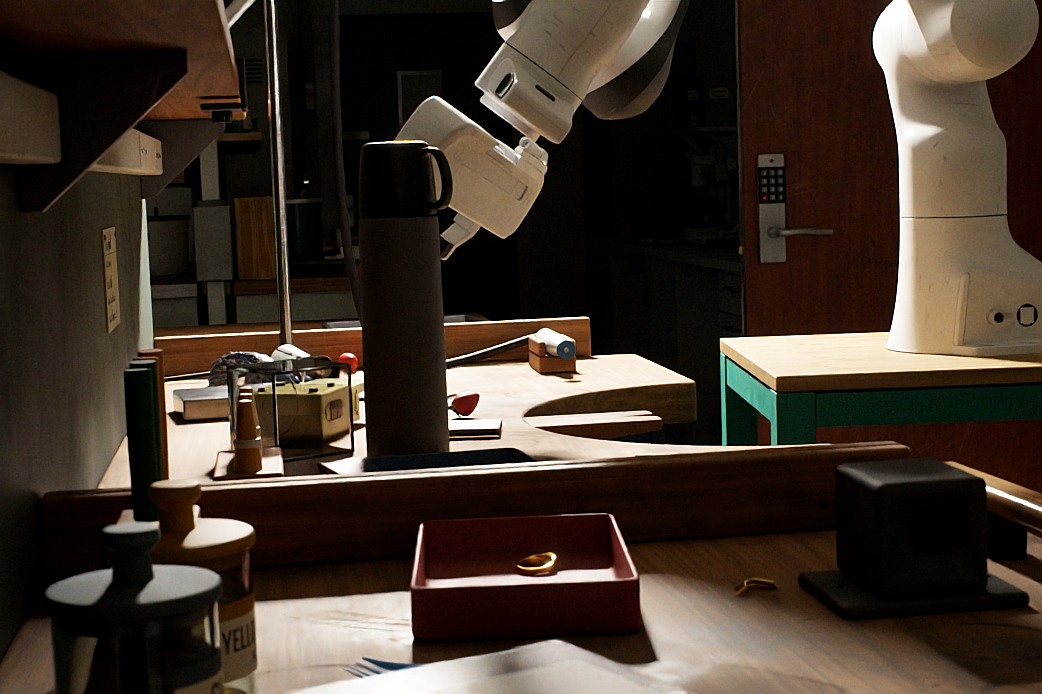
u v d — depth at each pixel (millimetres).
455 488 1034
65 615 617
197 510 951
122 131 993
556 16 1489
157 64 992
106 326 1482
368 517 1028
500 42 9354
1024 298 1760
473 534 1009
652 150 8536
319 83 9038
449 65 9324
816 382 1628
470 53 9335
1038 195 4031
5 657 849
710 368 6630
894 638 825
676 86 8148
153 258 5299
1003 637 820
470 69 9343
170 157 1988
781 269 3954
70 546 1003
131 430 840
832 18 3915
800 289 3965
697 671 782
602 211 8691
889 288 3997
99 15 779
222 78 1262
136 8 754
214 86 1358
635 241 7654
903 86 1808
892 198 3978
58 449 1112
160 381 939
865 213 3971
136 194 1912
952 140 1753
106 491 1022
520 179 1578
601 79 1597
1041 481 4101
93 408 1341
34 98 876
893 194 3977
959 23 1671
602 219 8701
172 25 839
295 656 830
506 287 9488
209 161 4816
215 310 4857
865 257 3981
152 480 847
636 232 7925
